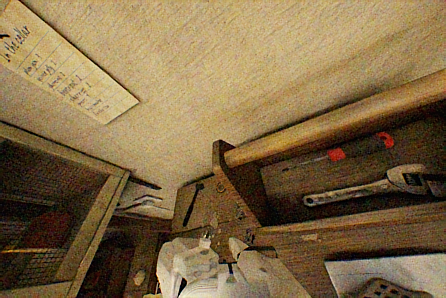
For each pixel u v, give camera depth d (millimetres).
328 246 228
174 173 451
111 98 231
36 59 180
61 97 221
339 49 219
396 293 160
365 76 261
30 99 223
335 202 244
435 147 225
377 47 224
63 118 255
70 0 150
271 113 305
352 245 216
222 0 163
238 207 322
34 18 153
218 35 188
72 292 234
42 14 155
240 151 169
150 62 203
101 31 171
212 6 166
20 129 256
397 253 191
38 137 271
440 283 159
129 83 222
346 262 202
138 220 707
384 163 245
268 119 317
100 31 171
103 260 907
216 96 258
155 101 251
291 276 75
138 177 445
